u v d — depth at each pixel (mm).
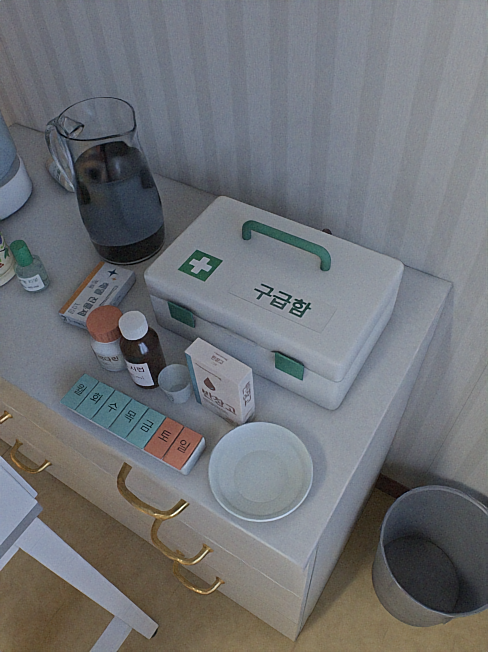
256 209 701
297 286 614
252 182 820
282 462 583
